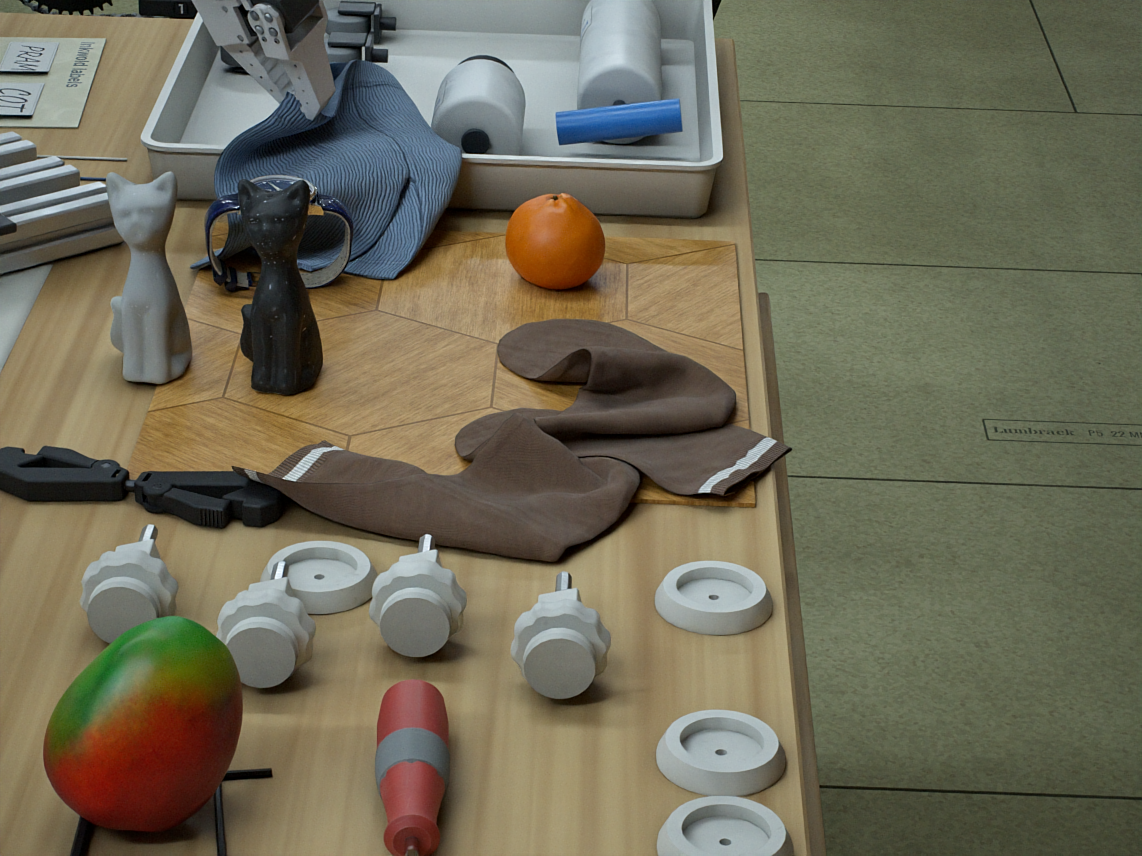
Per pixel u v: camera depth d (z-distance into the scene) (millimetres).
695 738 1160
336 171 1597
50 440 1396
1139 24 4424
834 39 4310
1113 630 2705
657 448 1395
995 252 3557
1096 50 4300
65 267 1593
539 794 1126
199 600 1258
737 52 4239
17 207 1589
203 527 1320
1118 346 3307
